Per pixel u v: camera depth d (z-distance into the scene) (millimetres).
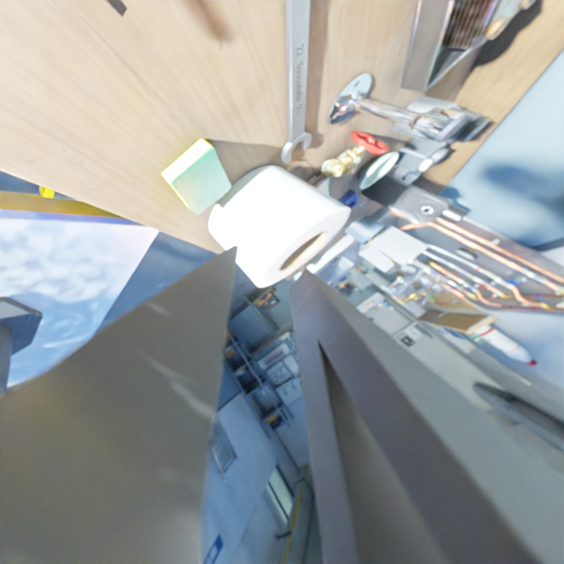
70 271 316
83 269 327
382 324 3720
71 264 308
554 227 591
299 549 2735
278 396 4219
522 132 470
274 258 251
